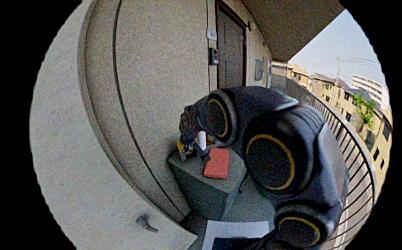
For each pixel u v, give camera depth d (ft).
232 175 1.662
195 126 0.563
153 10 0.785
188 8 1.203
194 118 0.507
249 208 3.565
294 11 1.963
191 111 0.545
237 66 3.984
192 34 1.608
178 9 1.076
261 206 3.547
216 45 2.339
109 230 0.300
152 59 1.224
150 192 1.761
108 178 0.390
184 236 1.513
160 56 1.309
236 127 0.253
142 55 1.071
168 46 1.340
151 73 1.303
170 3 0.890
